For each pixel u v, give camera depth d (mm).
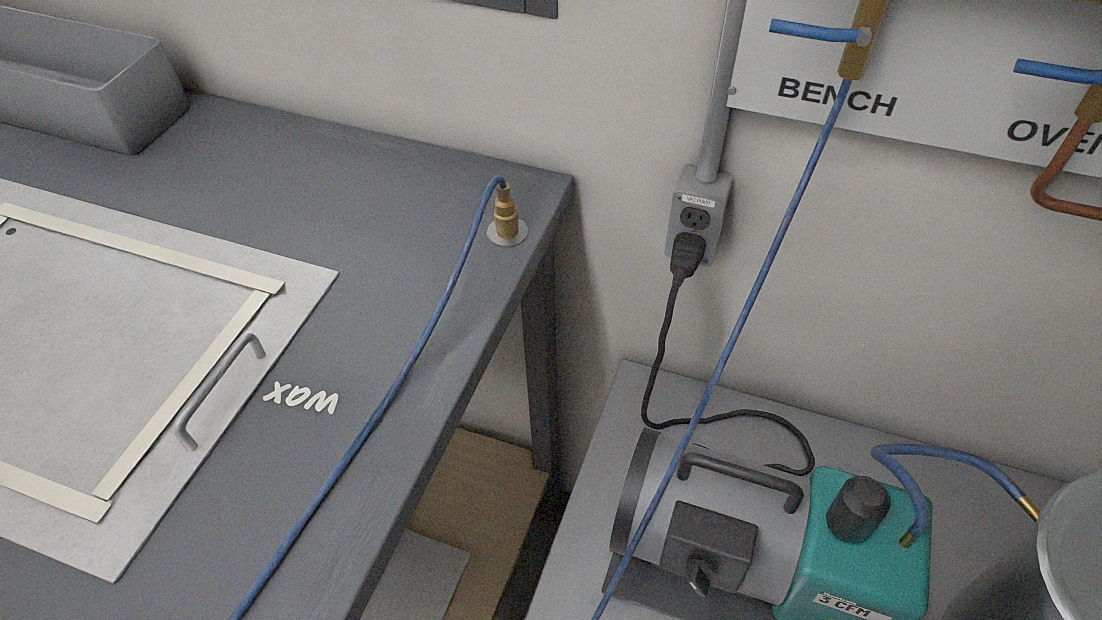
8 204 886
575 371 1250
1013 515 994
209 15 934
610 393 1127
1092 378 877
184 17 952
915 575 767
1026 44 610
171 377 728
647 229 947
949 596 929
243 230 864
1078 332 835
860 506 735
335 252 839
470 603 1277
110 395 716
